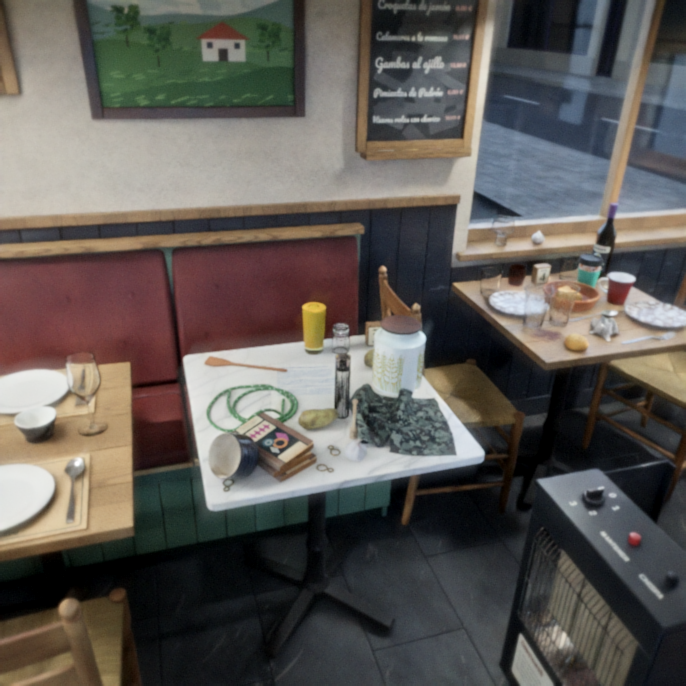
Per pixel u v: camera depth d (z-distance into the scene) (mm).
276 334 2345
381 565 2182
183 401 2237
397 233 2393
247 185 2159
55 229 2032
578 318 2218
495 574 2161
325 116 2132
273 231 2185
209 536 2159
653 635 1173
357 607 1968
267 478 1421
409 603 2045
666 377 2485
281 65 2008
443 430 1598
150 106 1951
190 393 1726
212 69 1955
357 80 2101
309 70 2051
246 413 1647
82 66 1864
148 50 1883
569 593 1508
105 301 2125
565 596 1526
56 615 1443
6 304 2038
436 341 2674
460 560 2212
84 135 1946
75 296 2092
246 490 1383
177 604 2019
